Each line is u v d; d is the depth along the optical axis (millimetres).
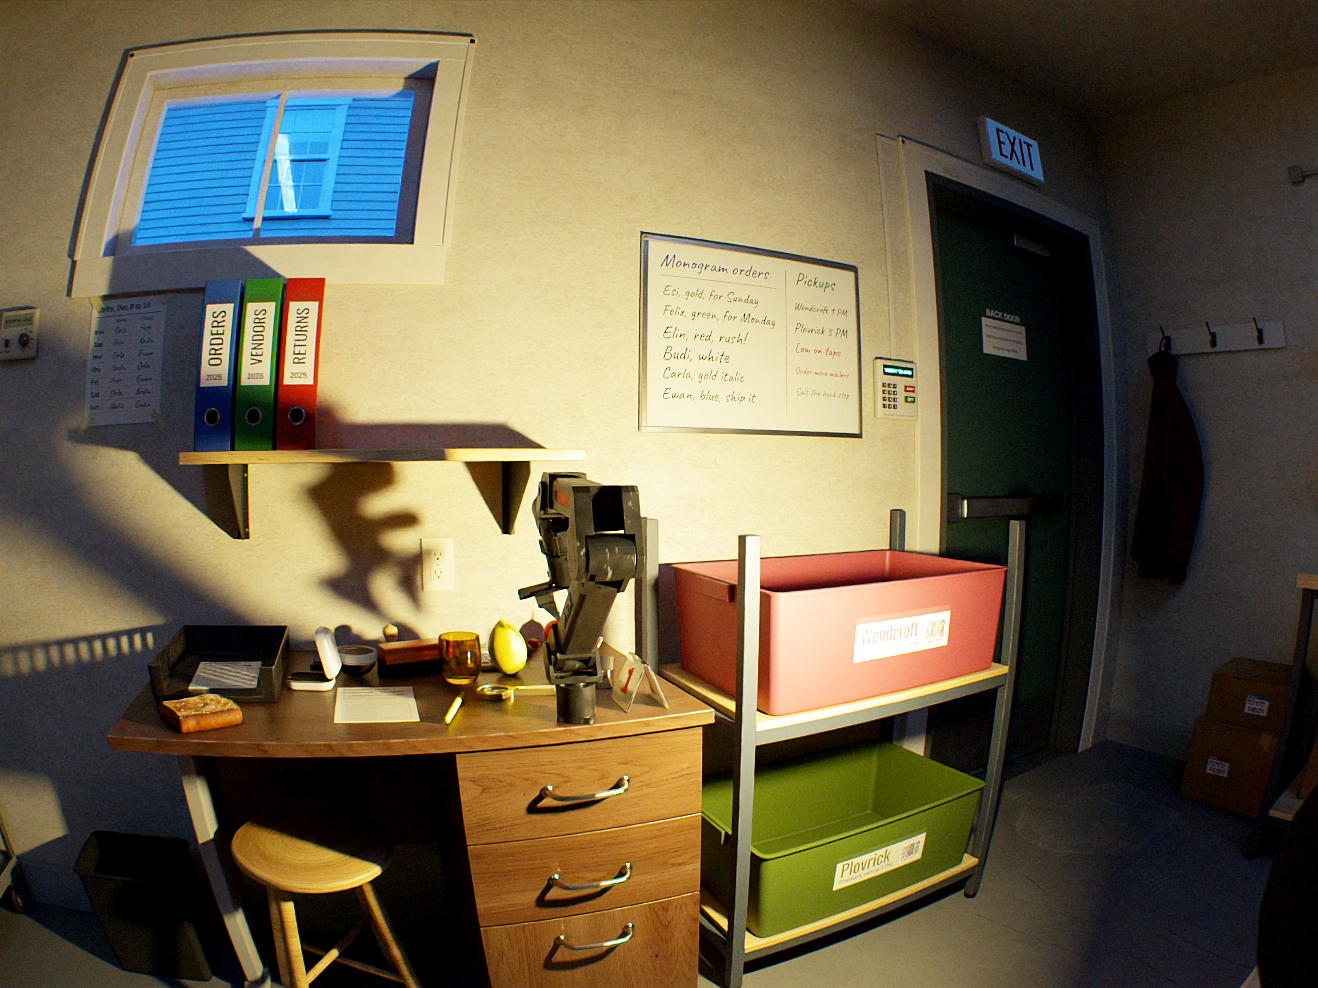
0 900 930
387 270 1475
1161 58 1865
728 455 1852
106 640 1220
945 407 2142
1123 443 2624
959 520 2312
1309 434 1815
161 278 1243
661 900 1192
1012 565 1630
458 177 1542
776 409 1890
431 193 1502
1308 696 1756
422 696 1201
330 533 1464
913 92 2109
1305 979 54
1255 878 1303
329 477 1459
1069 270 2586
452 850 1253
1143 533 2440
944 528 2154
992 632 1603
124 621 1244
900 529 2019
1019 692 2571
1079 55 2045
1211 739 1893
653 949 1188
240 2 1237
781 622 1348
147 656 1269
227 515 1360
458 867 1197
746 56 1842
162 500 1289
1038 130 2403
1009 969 1289
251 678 1169
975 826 2089
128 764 1229
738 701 1332
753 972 1426
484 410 1600
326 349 1443
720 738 1872
